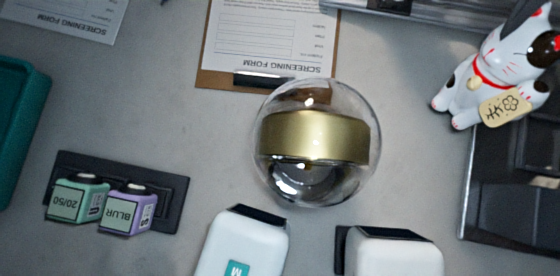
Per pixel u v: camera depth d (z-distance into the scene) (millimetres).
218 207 433
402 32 460
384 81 450
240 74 444
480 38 454
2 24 486
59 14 481
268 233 230
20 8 485
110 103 461
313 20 464
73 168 423
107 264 428
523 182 412
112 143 452
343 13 467
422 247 226
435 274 219
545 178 411
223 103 454
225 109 453
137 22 478
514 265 409
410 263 220
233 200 434
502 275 407
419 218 421
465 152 432
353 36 462
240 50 461
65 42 477
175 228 421
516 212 339
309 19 464
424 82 448
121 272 426
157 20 477
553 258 397
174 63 466
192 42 470
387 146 437
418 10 442
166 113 455
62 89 467
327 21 463
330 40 458
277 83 443
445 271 411
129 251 429
